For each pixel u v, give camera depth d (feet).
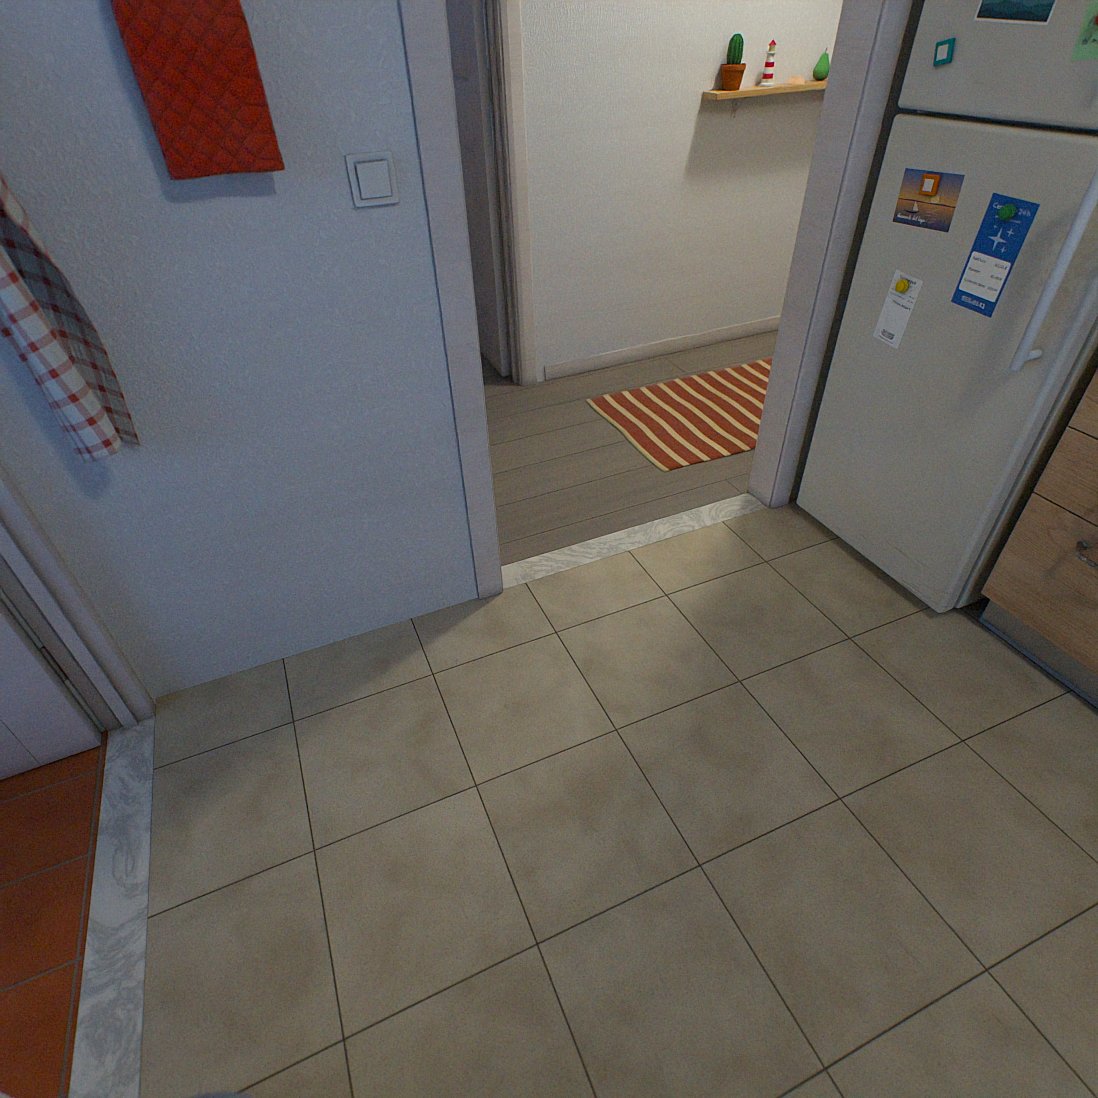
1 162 3.281
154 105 3.262
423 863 4.275
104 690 4.887
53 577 4.312
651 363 10.037
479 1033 3.570
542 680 5.393
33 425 3.960
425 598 5.926
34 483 4.139
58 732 4.813
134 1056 3.556
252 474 4.648
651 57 7.833
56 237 3.516
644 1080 3.398
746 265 9.959
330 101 3.642
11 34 3.063
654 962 3.800
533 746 4.917
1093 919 3.923
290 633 5.556
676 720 5.054
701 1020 3.584
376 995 3.721
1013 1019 3.561
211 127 3.387
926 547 5.555
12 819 4.621
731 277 9.973
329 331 4.309
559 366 9.633
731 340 10.603
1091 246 3.928
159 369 4.049
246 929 4.011
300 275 4.060
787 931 3.905
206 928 4.024
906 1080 3.375
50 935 4.033
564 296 9.078
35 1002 3.768
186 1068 3.507
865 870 4.161
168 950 3.940
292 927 4.009
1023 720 4.972
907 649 5.531
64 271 3.608
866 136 5.010
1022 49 3.990
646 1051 3.488
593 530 6.906
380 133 3.813
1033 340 4.189
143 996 3.766
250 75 3.327
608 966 3.791
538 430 8.570
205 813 4.597
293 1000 3.719
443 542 5.649
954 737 4.875
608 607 6.020
